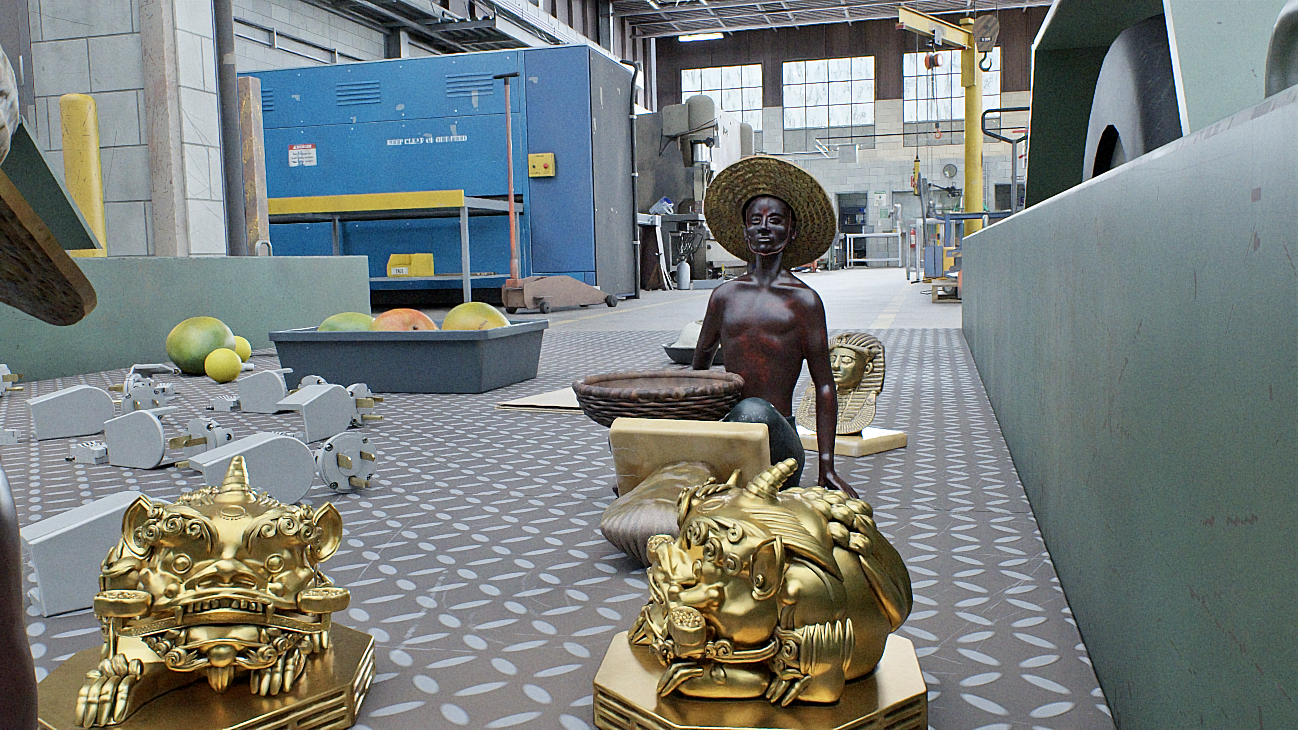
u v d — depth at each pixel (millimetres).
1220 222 303
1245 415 280
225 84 4179
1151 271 399
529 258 8514
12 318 2101
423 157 8669
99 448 1196
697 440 789
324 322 1897
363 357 1782
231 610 466
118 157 3957
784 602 449
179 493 1021
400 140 8707
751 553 446
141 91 3905
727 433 781
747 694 458
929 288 10206
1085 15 1452
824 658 445
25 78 4026
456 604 665
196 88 3943
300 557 507
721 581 453
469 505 938
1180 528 353
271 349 2838
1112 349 486
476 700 518
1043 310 786
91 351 2299
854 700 456
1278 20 361
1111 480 489
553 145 8374
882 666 493
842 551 471
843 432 1151
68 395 1386
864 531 473
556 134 8359
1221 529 303
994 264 1402
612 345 2674
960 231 16771
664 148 16567
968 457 1098
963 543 774
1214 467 310
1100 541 522
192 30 3922
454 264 8687
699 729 434
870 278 15081
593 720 487
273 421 1489
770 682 461
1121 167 467
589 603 661
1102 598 516
